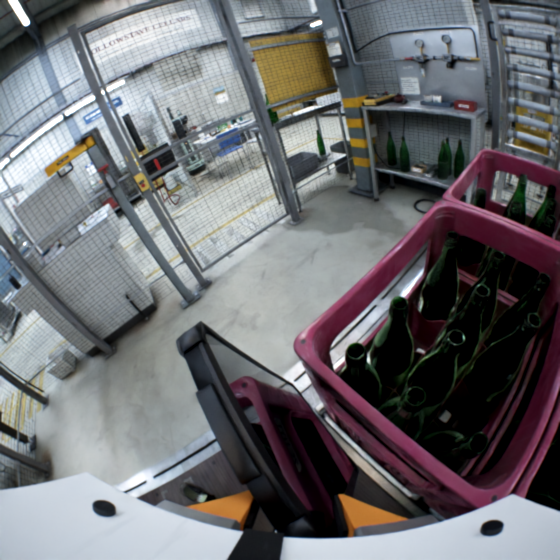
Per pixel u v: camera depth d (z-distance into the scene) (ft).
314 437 0.556
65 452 3.411
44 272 4.043
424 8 3.183
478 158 1.624
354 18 4.767
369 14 4.358
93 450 3.487
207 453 3.311
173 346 5.389
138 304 6.151
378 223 6.599
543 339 0.883
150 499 1.295
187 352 0.385
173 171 15.056
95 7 8.442
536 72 1.831
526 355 0.897
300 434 0.476
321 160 8.386
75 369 5.532
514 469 0.314
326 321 0.988
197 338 0.391
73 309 5.002
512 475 0.301
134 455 3.389
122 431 3.841
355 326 4.578
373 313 4.575
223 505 0.198
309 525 0.175
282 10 16.514
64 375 5.321
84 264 4.871
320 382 0.969
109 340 5.997
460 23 2.838
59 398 4.780
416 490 0.804
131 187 17.334
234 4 14.201
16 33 5.284
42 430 3.916
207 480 1.423
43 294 4.079
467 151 5.039
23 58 7.126
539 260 0.864
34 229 3.819
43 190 3.492
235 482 1.386
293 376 4.105
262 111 5.619
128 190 4.742
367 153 6.991
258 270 6.596
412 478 0.747
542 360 1.062
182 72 4.247
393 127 6.600
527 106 2.451
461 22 2.799
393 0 3.471
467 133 4.727
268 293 5.850
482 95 3.572
